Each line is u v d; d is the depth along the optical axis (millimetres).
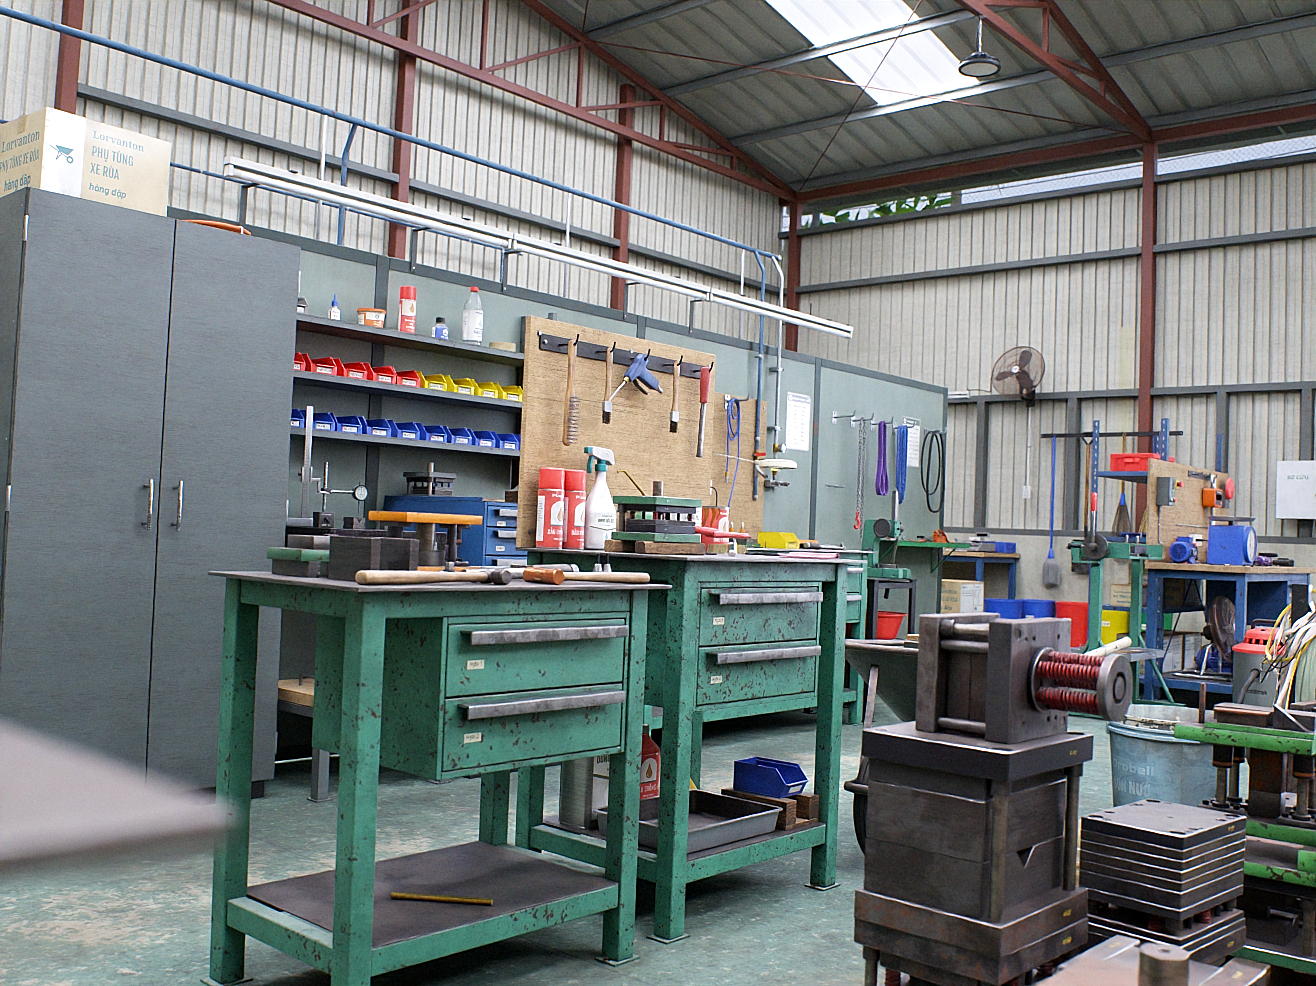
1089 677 1797
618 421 3337
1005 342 11654
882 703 6960
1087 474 10844
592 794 3041
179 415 3717
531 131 10656
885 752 1882
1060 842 1954
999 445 11621
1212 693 8020
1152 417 10651
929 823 1831
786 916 2961
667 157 12011
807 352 13141
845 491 7305
